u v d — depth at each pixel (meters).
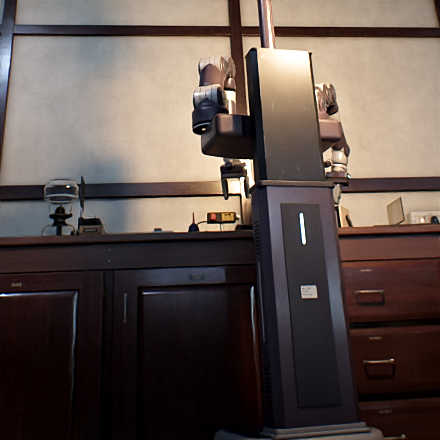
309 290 1.814
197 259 2.313
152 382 2.118
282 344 1.734
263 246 1.852
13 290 2.193
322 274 1.843
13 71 3.300
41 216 3.009
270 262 1.825
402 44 3.612
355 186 3.208
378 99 3.450
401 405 2.169
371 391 2.181
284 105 2.062
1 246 2.259
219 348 2.183
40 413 2.047
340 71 3.498
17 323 2.150
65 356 2.123
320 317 1.790
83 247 2.290
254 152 2.015
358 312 2.281
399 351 2.240
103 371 2.136
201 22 3.537
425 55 3.597
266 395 1.732
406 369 2.217
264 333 1.780
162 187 3.104
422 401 2.183
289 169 1.972
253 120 2.047
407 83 3.510
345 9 3.671
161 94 3.332
